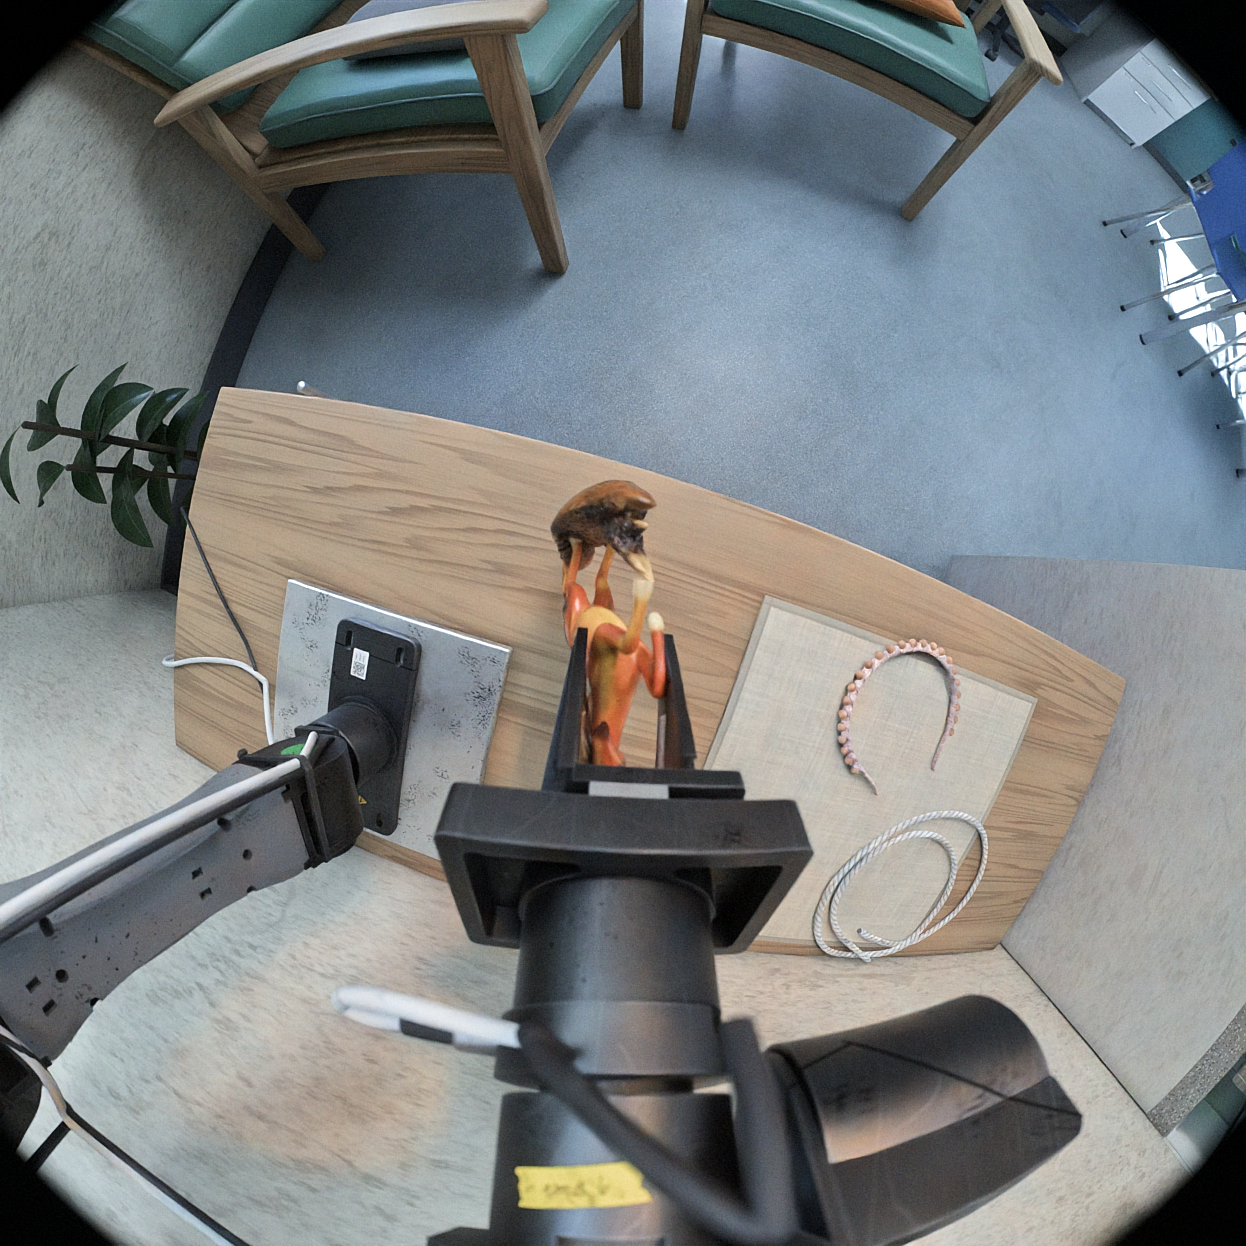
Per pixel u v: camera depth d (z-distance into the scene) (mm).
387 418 335
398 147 430
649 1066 66
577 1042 71
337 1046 187
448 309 796
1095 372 761
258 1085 130
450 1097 183
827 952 390
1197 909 162
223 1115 98
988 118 338
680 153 729
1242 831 143
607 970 87
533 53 312
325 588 352
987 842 375
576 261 780
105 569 601
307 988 220
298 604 343
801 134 703
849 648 352
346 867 358
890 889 386
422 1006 68
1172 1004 129
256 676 344
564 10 288
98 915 82
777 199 744
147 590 735
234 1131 92
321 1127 126
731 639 356
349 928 292
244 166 388
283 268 769
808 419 820
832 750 364
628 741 368
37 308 235
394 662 338
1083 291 719
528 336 806
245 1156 82
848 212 740
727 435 829
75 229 221
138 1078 81
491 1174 136
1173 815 244
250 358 804
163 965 164
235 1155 78
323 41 183
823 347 797
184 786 338
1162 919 202
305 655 349
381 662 338
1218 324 634
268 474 341
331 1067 170
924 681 355
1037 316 751
